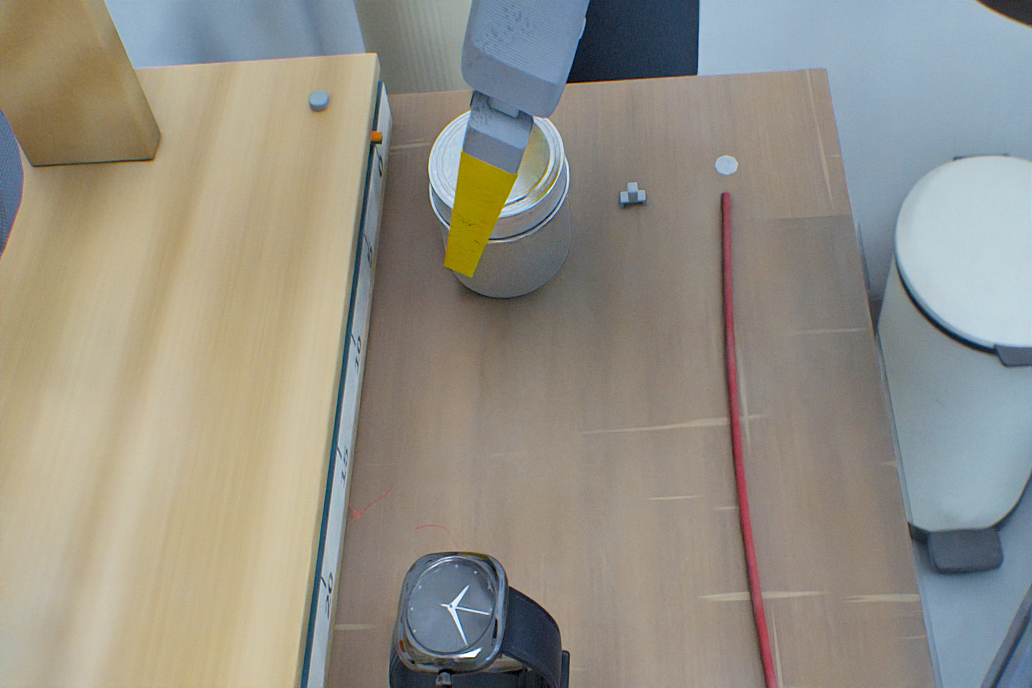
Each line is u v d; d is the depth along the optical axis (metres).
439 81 0.730
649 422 0.446
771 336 0.465
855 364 0.456
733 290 0.479
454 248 0.439
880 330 1.305
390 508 0.431
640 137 0.529
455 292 0.485
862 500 0.423
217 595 0.373
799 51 1.231
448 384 0.460
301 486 0.394
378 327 0.477
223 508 0.390
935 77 1.263
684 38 0.812
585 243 0.496
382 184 0.513
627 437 0.443
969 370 1.174
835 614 0.400
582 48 0.791
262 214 0.462
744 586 0.407
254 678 0.357
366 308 0.473
